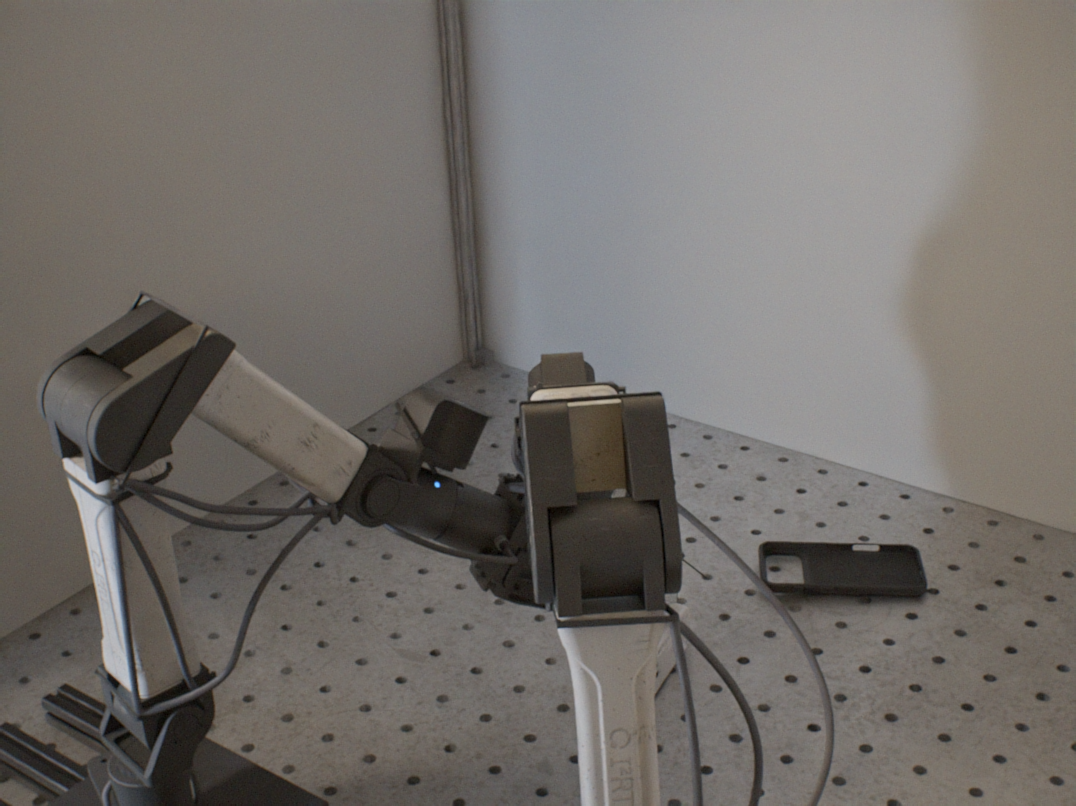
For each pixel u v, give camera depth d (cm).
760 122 171.0
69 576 164.8
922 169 161.6
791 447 186.5
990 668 148.6
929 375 171.1
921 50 156.4
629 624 95.2
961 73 154.9
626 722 96.5
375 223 190.2
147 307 116.6
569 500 96.2
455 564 168.1
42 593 162.4
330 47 176.4
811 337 178.4
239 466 181.6
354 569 168.1
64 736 145.5
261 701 148.9
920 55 156.7
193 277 168.5
